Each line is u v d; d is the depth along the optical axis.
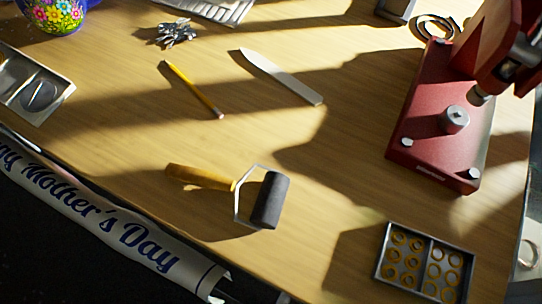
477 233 0.371
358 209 0.381
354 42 0.501
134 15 0.517
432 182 0.399
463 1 0.563
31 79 0.443
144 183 0.389
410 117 0.406
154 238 0.429
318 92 0.456
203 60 0.477
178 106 0.439
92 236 1.227
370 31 0.514
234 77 0.464
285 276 0.346
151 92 0.449
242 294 1.153
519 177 0.405
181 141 0.416
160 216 0.371
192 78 0.461
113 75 0.461
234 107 0.441
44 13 0.427
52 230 1.230
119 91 0.448
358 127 0.432
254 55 0.477
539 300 0.336
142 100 0.442
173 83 0.456
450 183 0.382
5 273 1.145
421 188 0.395
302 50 0.491
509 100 0.462
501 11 0.295
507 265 0.353
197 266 0.413
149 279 1.165
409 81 0.470
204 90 0.452
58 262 1.177
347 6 0.539
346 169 0.404
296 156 0.410
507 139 0.431
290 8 0.532
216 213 0.375
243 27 0.509
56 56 0.476
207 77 0.463
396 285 0.331
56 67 0.466
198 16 0.517
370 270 0.350
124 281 1.158
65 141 0.411
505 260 0.356
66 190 0.448
